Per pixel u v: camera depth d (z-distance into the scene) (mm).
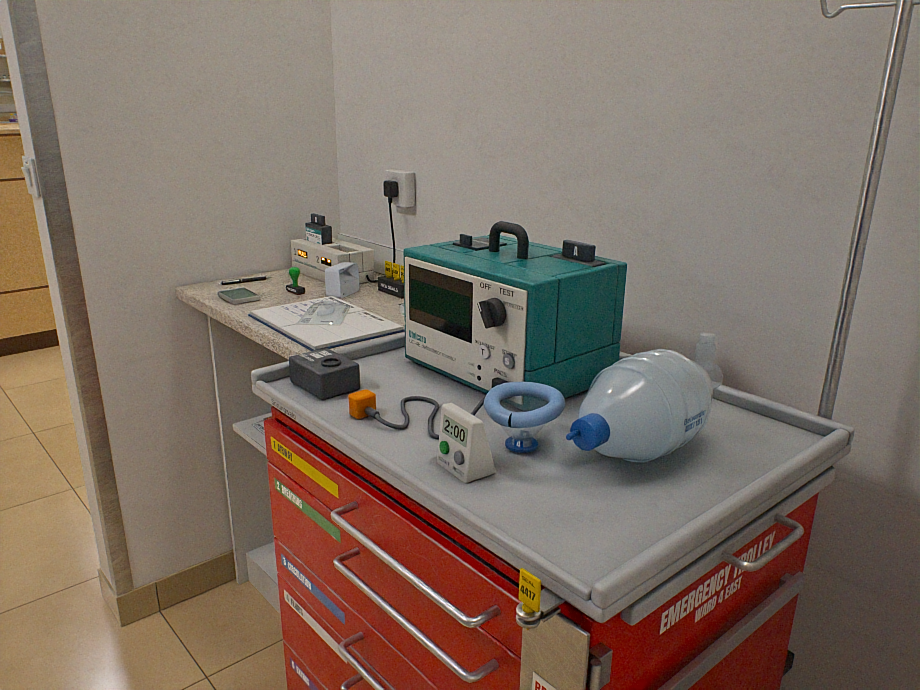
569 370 1112
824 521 1208
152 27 1683
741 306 1238
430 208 1811
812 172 1104
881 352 1084
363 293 1819
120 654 1927
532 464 942
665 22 1232
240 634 2001
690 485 896
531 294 1016
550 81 1443
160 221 1809
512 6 1476
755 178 1172
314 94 1985
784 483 887
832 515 1195
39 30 1543
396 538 946
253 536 2186
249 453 2102
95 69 1631
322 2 1931
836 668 1248
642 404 878
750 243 1202
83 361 1776
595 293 1104
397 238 1943
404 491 903
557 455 966
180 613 2078
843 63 1040
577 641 707
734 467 939
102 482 1885
